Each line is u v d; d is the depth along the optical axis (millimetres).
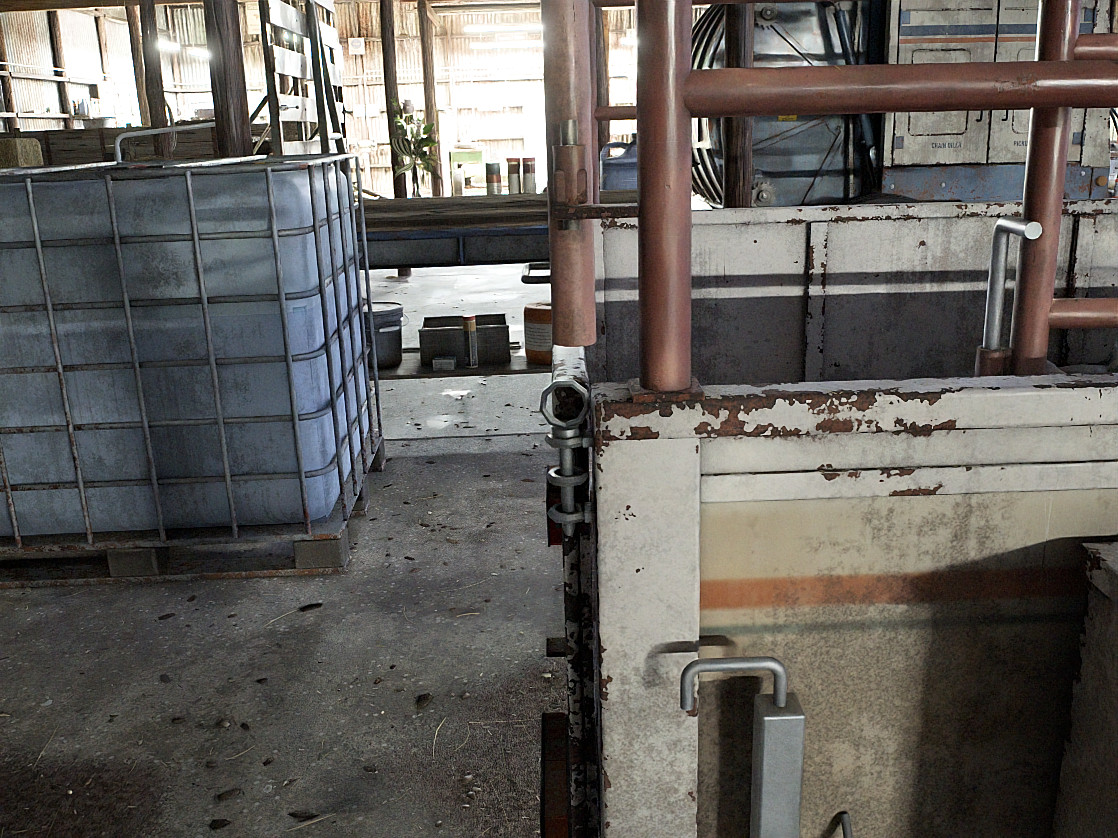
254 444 2772
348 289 3123
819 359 2275
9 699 2272
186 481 2767
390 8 7975
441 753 2031
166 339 2677
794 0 2072
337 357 3068
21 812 1880
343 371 2987
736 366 2297
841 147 5313
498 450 3921
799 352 2288
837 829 842
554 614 2598
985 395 719
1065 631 789
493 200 4099
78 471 2730
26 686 2325
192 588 2812
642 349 720
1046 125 815
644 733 800
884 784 829
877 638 790
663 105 661
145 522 2829
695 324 2268
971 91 663
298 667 2379
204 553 3046
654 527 749
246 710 2206
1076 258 2212
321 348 2756
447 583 2794
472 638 2489
